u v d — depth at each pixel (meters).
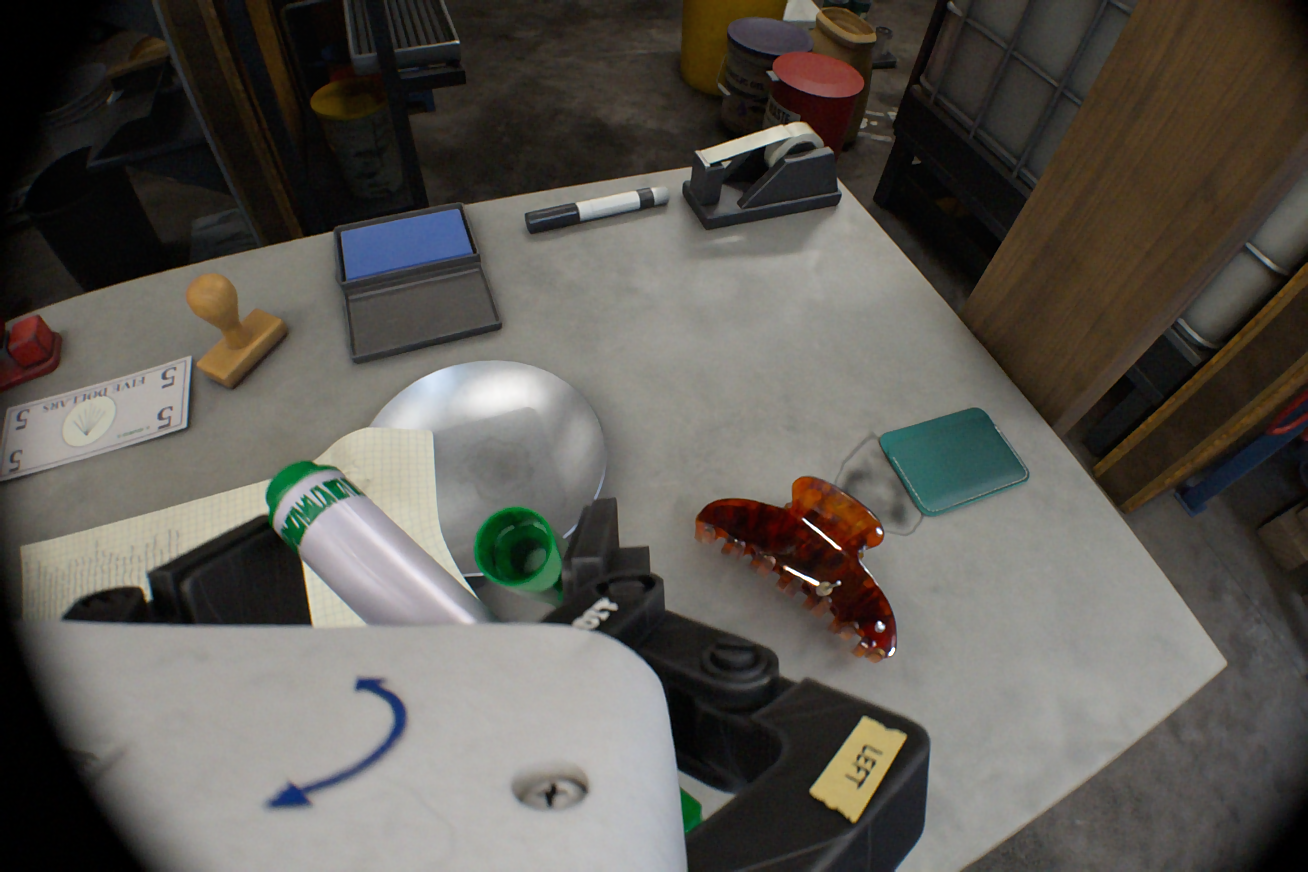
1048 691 0.365
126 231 1.504
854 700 0.077
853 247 0.590
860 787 0.061
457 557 0.355
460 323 0.476
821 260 0.573
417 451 0.380
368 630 0.069
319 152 1.829
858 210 0.626
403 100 1.455
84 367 0.414
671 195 0.604
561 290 0.513
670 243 0.563
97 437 0.384
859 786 0.061
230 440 0.398
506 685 0.056
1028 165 1.638
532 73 2.535
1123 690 0.370
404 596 0.117
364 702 0.051
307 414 0.418
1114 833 1.133
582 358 0.474
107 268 1.506
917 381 0.500
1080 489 0.457
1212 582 1.499
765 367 0.490
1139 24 0.341
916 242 2.156
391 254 0.496
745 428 0.454
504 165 2.142
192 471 0.381
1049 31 1.453
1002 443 0.468
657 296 0.522
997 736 0.347
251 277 0.484
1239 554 1.560
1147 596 0.410
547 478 0.396
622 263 0.540
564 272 0.525
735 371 0.484
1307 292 1.055
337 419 0.418
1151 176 0.366
